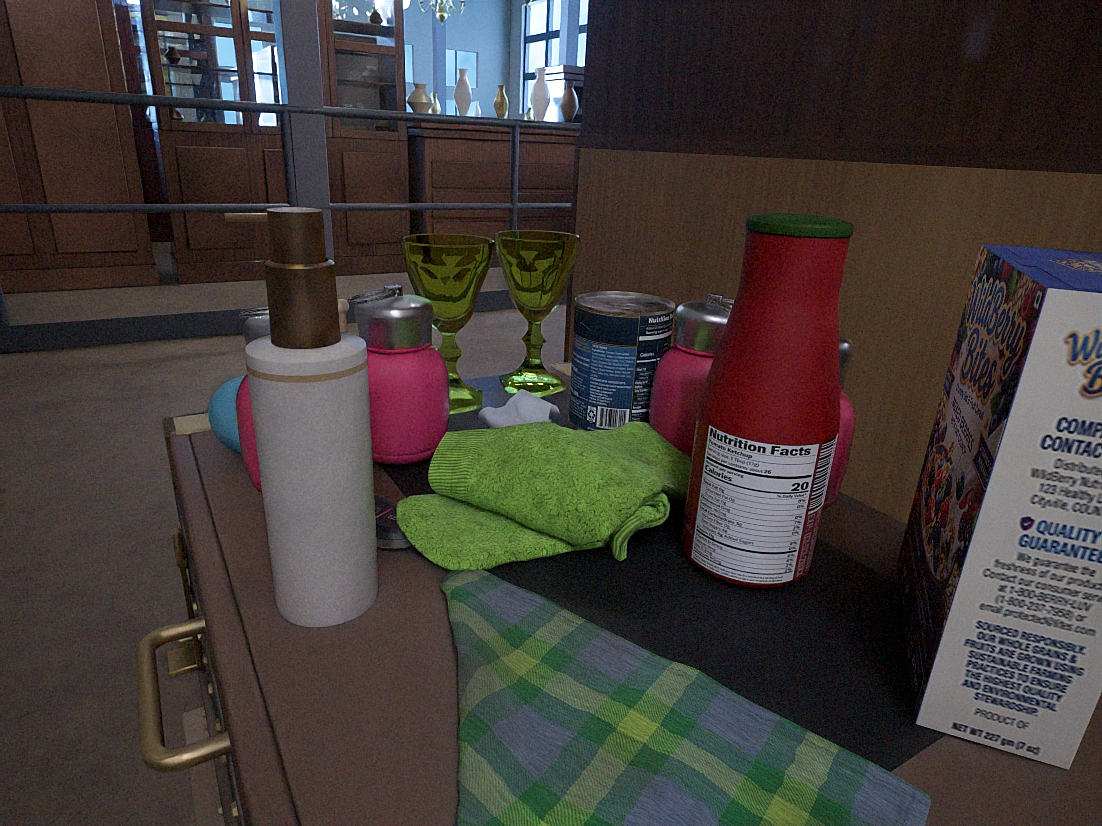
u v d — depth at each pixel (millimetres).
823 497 396
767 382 363
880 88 877
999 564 276
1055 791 284
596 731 295
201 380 2540
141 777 982
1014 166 760
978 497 276
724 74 1090
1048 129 728
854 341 963
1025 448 260
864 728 309
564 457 436
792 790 276
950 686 300
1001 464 265
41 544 1511
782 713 315
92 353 2782
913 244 871
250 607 372
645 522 418
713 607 387
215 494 485
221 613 366
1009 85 753
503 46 11851
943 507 334
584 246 1491
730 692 323
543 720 304
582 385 602
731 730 302
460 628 341
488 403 673
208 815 630
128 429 2102
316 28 2925
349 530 347
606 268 1435
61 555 1476
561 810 263
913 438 910
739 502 385
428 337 517
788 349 358
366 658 339
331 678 326
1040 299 244
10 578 1394
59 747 1023
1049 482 260
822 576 420
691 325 531
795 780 280
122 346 2887
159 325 2976
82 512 1643
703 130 1145
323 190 3152
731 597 396
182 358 2772
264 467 332
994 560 277
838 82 925
